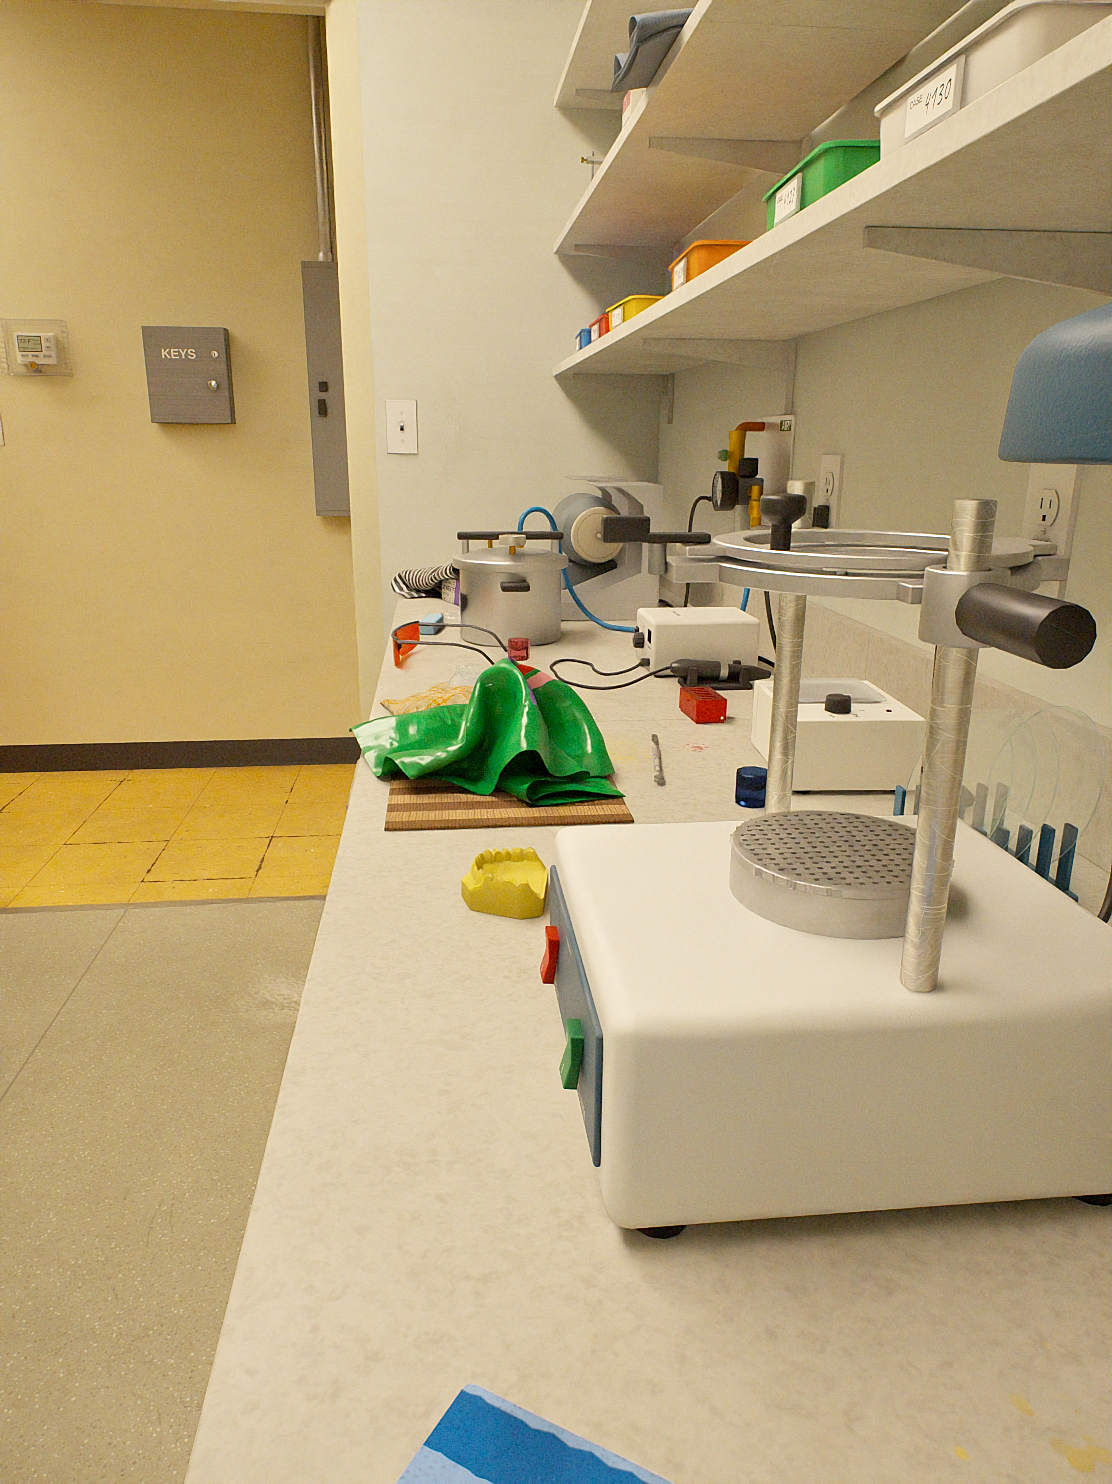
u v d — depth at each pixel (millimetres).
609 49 1835
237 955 2421
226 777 3695
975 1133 408
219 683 3731
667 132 1352
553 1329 373
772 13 979
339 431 3439
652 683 1373
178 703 3736
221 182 3284
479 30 2103
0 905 2674
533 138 2169
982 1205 436
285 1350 364
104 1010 2186
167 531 3564
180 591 3625
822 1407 344
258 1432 335
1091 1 522
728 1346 367
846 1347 367
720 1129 394
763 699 1032
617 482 1920
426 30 2093
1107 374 218
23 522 3505
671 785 965
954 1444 332
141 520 3544
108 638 3644
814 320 1227
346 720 3822
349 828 853
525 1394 348
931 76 623
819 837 495
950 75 591
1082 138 495
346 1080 517
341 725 3825
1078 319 234
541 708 987
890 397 1163
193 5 2094
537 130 2166
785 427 1501
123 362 3400
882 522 1191
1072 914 467
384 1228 420
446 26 2095
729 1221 425
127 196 3267
